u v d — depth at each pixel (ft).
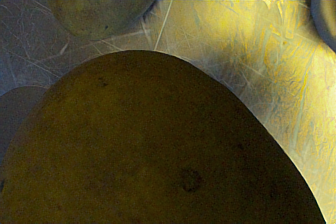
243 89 1.155
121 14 1.003
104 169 0.291
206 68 1.161
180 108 0.314
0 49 1.227
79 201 0.289
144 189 0.287
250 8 1.128
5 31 1.219
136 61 0.339
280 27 1.124
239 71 1.151
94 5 0.970
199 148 0.302
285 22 1.121
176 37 1.161
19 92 0.939
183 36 1.158
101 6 0.974
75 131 0.306
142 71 0.330
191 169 0.295
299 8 1.112
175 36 1.161
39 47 1.212
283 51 1.130
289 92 1.141
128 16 1.017
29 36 1.212
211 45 1.152
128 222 0.282
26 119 0.343
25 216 0.303
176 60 0.356
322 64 1.122
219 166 0.302
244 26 1.135
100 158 0.294
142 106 0.310
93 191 0.288
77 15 0.987
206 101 0.326
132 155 0.293
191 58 1.163
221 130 0.316
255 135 0.335
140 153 0.294
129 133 0.300
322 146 1.148
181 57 1.166
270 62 1.138
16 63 1.226
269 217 0.303
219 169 0.301
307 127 1.147
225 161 0.304
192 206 0.288
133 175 0.289
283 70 1.136
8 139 0.956
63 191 0.294
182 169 0.294
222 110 0.330
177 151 0.298
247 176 0.307
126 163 0.291
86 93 0.320
